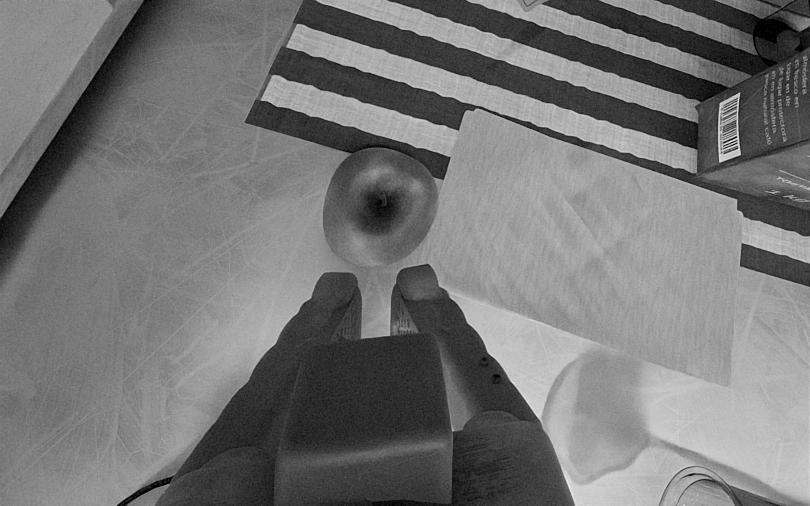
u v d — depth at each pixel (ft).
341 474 0.321
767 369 1.324
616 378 1.228
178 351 1.057
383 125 1.339
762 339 1.352
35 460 0.946
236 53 1.328
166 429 1.005
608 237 1.355
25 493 0.926
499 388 0.549
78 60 1.092
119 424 0.992
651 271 1.348
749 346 1.337
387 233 1.065
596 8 1.652
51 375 0.997
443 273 1.222
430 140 1.353
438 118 1.382
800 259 1.467
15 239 1.068
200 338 1.074
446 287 1.206
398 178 1.118
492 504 0.365
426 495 0.332
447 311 0.690
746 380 1.301
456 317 0.681
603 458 1.159
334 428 0.338
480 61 1.479
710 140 1.460
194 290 1.105
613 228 1.367
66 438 0.967
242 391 0.538
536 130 1.434
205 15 1.348
